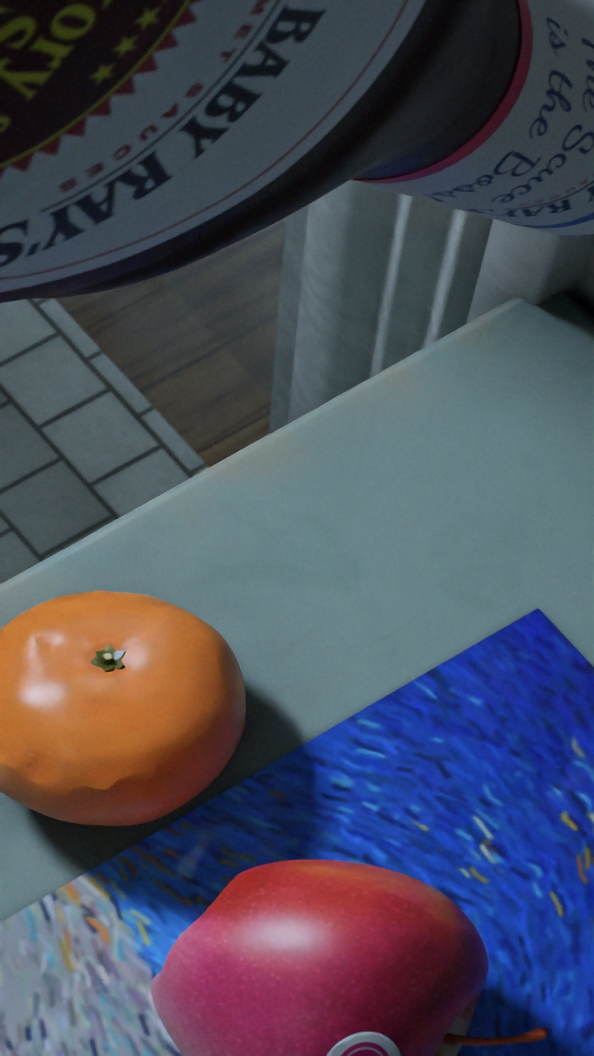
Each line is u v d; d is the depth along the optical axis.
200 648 0.688
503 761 0.721
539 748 0.723
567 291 0.780
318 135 0.331
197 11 0.290
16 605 0.735
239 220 0.337
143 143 0.304
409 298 0.862
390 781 0.718
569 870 0.711
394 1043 0.627
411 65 0.333
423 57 0.333
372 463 0.754
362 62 0.324
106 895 0.704
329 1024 0.623
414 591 0.740
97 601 0.696
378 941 0.628
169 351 1.656
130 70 0.290
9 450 1.628
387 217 0.835
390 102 0.336
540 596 0.741
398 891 0.642
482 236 0.773
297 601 0.738
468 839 0.713
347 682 0.730
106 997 0.694
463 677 0.730
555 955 0.702
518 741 0.723
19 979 0.694
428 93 0.341
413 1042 0.630
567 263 0.754
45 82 0.282
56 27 0.276
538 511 0.750
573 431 0.759
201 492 0.749
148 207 0.318
